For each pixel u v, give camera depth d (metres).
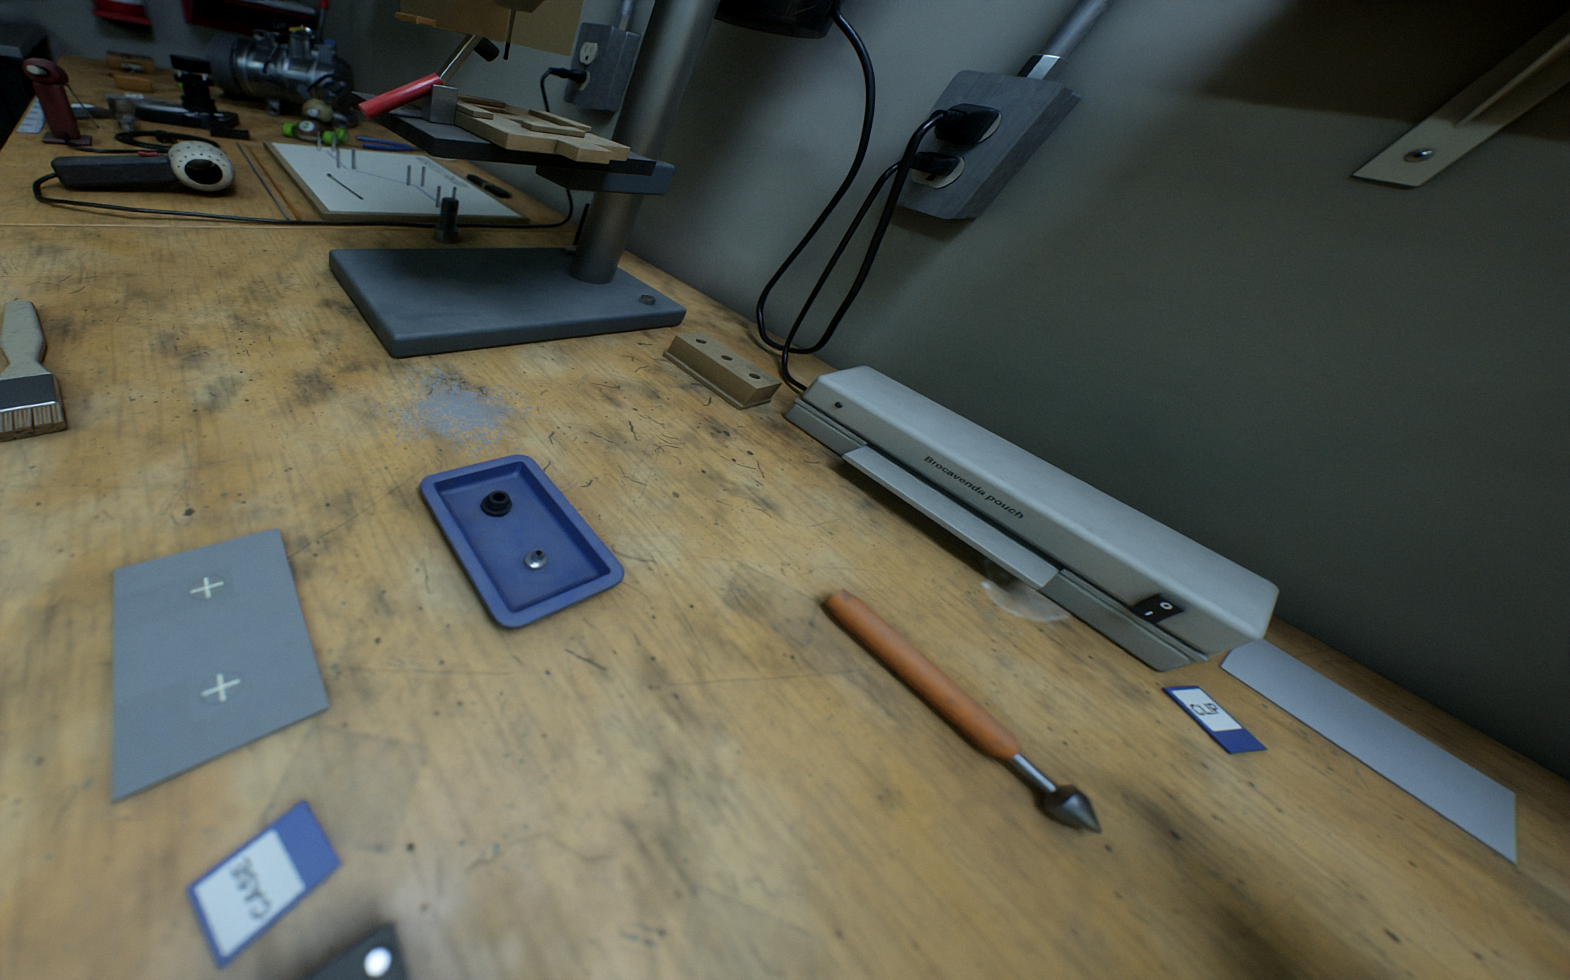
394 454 0.316
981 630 0.284
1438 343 0.277
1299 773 0.246
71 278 0.418
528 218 0.784
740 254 0.618
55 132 0.702
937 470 0.348
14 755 0.167
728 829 0.185
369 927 0.150
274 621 0.216
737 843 0.182
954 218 0.404
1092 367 0.389
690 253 0.679
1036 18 0.375
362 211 0.666
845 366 0.542
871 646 0.254
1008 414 0.437
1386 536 0.302
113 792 0.162
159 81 1.251
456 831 0.171
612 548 0.285
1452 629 0.291
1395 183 0.278
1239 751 0.248
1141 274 0.359
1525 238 0.254
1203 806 0.224
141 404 0.312
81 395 0.309
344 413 0.339
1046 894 0.186
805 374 0.520
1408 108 0.271
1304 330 0.310
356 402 0.351
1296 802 0.233
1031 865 0.193
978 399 0.452
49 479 0.256
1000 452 0.352
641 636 0.243
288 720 0.187
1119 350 0.375
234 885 0.150
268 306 0.438
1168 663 0.276
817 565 0.302
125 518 0.246
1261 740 0.257
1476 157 0.259
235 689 0.192
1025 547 0.320
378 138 1.151
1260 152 0.310
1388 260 0.284
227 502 0.264
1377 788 0.247
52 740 0.172
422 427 0.342
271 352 0.382
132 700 0.184
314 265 0.525
